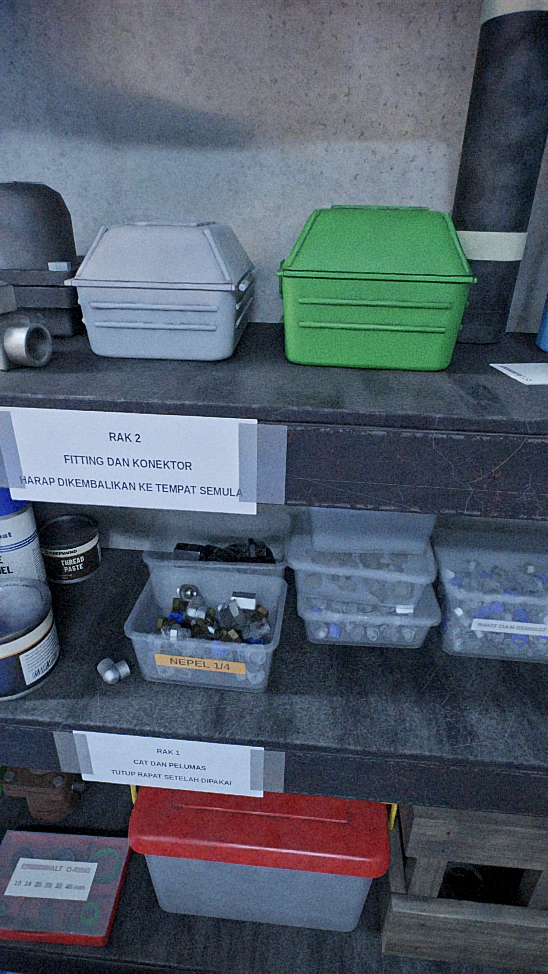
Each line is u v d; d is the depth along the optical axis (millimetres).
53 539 720
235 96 556
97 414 383
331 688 580
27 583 598
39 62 557
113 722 535
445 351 445
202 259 435
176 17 531
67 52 552
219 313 446
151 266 436
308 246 423
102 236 441
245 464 390
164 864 724
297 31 528
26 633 539
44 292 504
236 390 399
